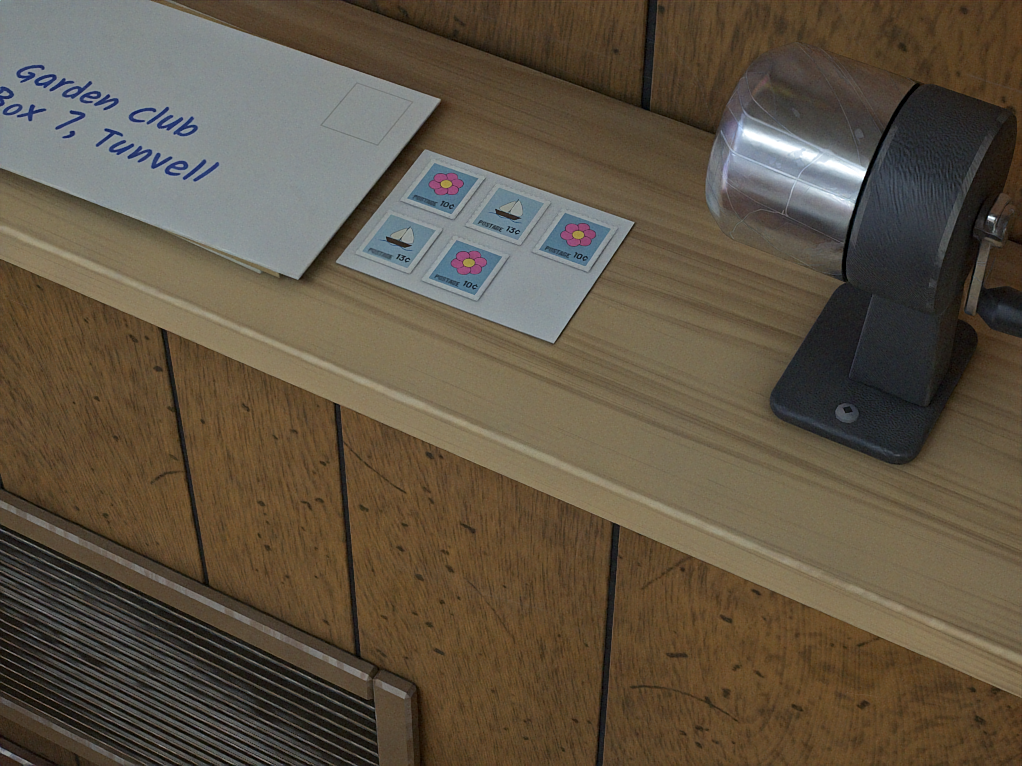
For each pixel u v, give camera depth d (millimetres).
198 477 1165
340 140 777
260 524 1166
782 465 684
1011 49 706
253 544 1185
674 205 764
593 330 723
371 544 1122
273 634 1221
